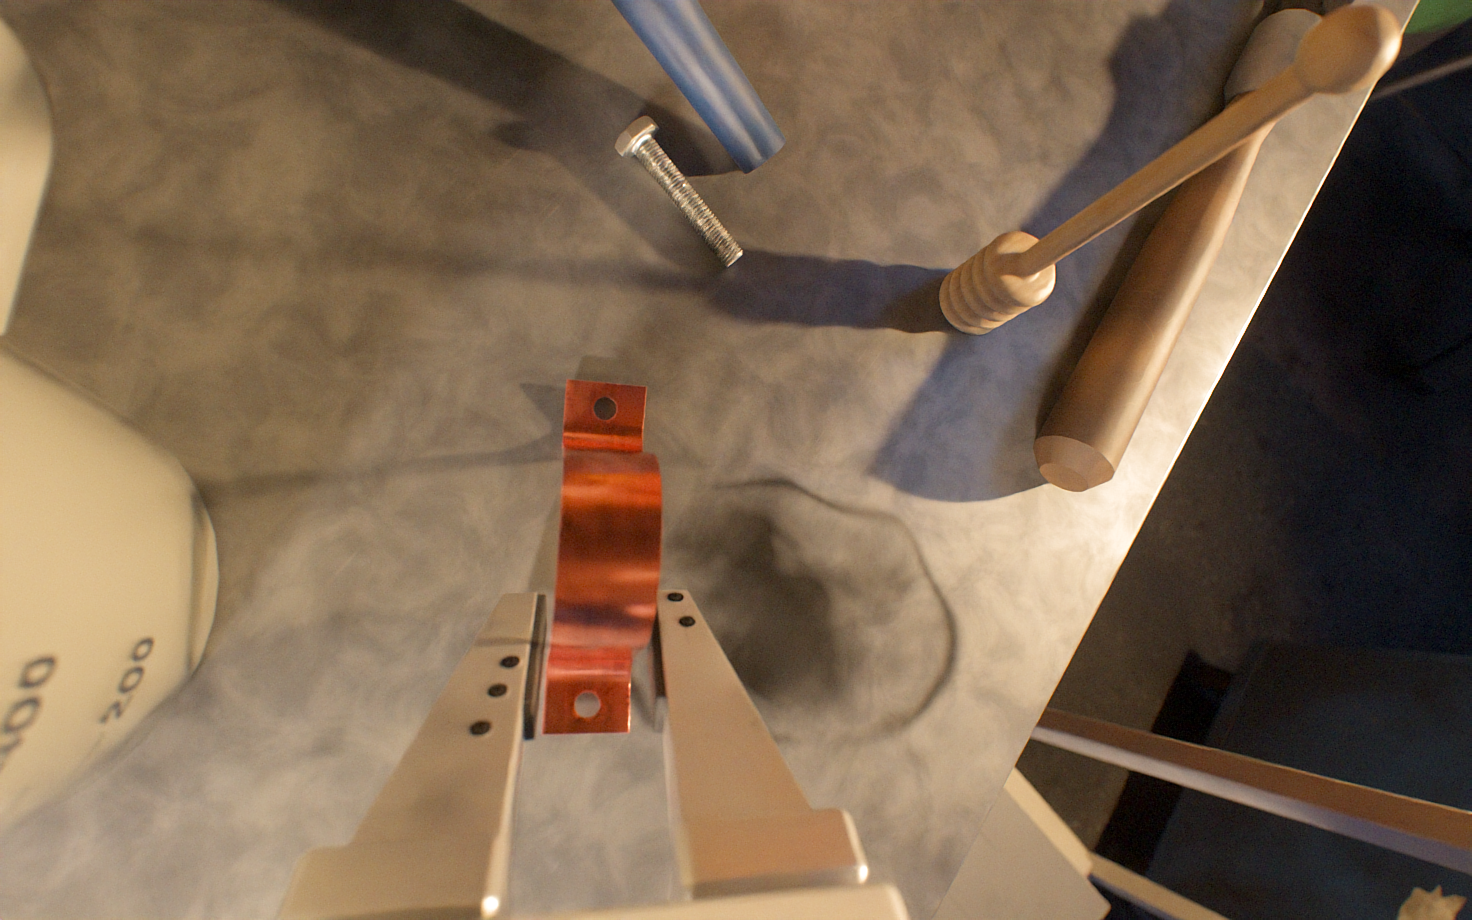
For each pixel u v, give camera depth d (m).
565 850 0.162
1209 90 0.253
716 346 0.191
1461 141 1.712
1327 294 1.516
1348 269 1.544
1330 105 0.267
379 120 0.178
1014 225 0.222
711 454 0.186
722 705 0.133
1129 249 0.232
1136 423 0.198
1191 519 1.332
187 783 0.147
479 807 0.109
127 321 0.158
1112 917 1.163
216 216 0.165
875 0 0.223
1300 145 0.260
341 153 0.175
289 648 0.155
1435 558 1.470
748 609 0.181
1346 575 1.403
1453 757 0.832
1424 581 1.452
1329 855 0.870
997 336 0.214
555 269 0.183
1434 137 1.690
